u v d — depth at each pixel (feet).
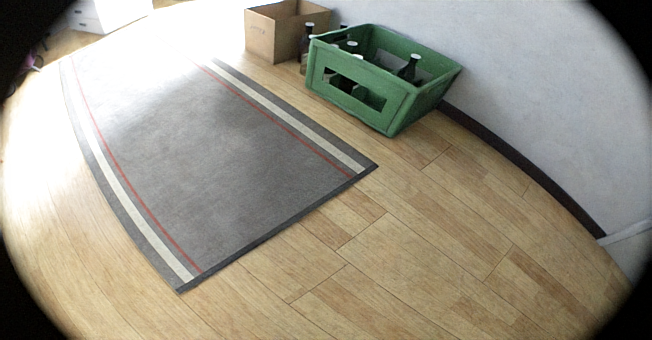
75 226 2.005
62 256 1.802
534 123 2.536
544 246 2.492
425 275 2.236
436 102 3.145
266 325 1.858
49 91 2.929
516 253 2.422
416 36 2.782
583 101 1.911
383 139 2.996
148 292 1.839
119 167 2.414
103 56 3.446
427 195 2.682
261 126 2.885
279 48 3.267
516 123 2.717
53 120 2.635
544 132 2.507
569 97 2.010
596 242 2.580
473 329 1.952
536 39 1.840
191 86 3.130
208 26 4.085
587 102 1.881
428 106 3.058
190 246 2.123
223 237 2.212
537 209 2.749
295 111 3.052
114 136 2.606
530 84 2.258
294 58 3.631
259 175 2.572
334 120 3.062
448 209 2.622
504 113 2.749
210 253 2.119
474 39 2.328
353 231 2.401
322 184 2.599
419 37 2.767
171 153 2.583
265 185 2.525
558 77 1.961
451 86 3.013
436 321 1.994
